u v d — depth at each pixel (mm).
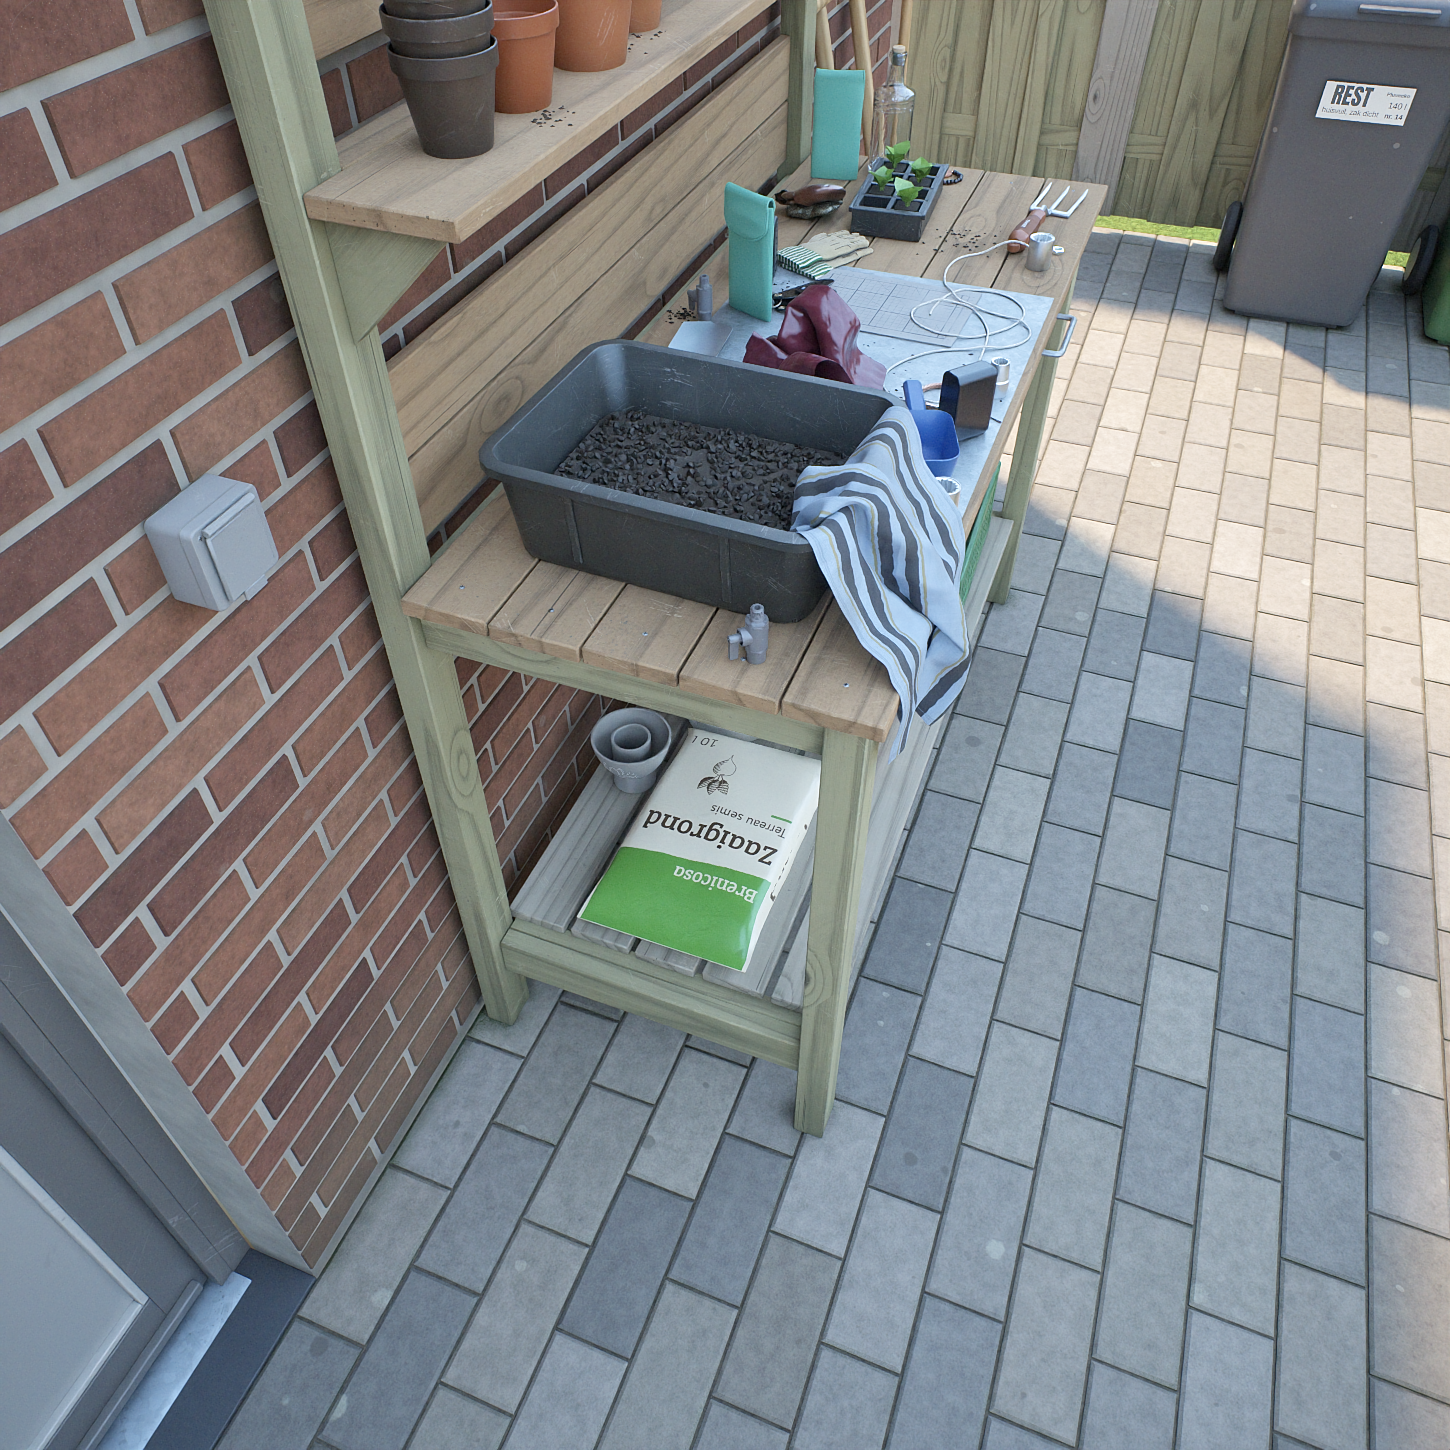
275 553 1056
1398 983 1896
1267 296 3474
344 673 1295
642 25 1259
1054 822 2146
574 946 1710
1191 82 3624
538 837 1925
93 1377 1407
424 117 977
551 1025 1854
